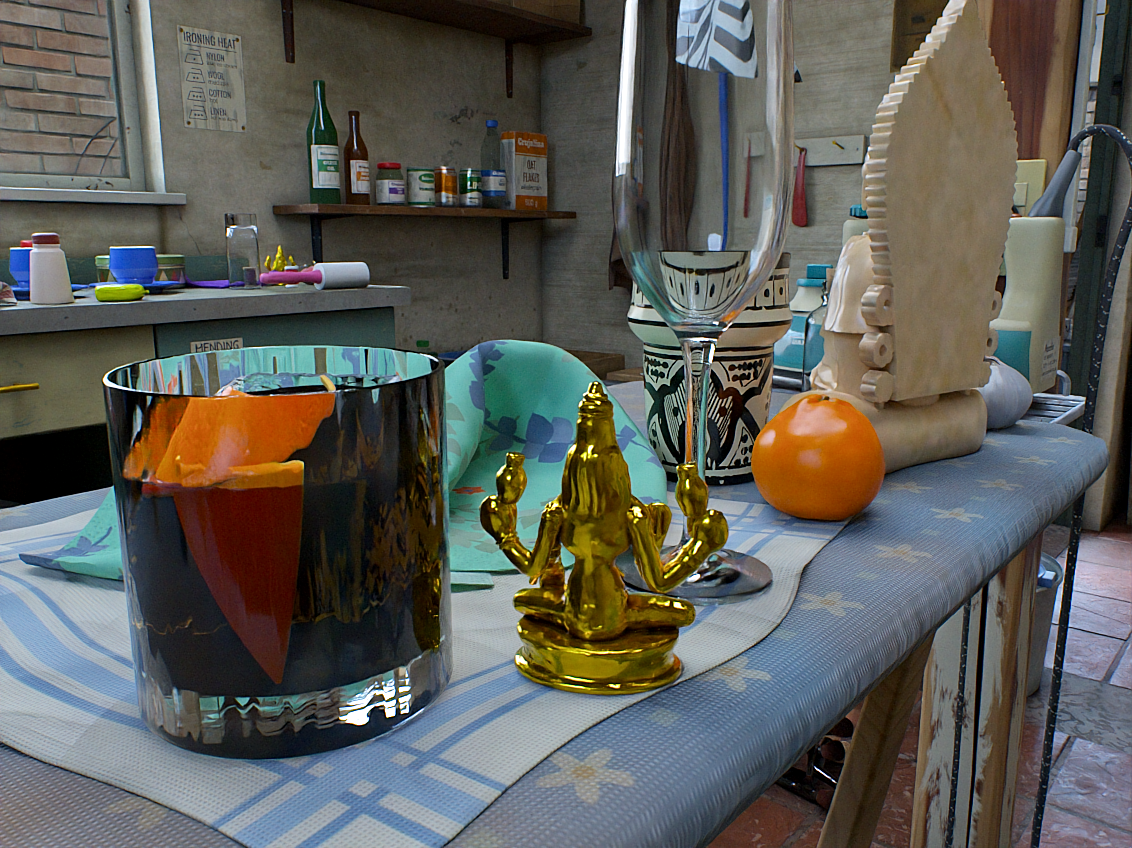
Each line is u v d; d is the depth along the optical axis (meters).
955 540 0.392
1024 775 1.790
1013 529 0.431
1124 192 3.065
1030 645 1.133
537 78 3.044
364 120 2.545
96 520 0.380
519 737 0.235
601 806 0.210
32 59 3.347
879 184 0.454
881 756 0.554
